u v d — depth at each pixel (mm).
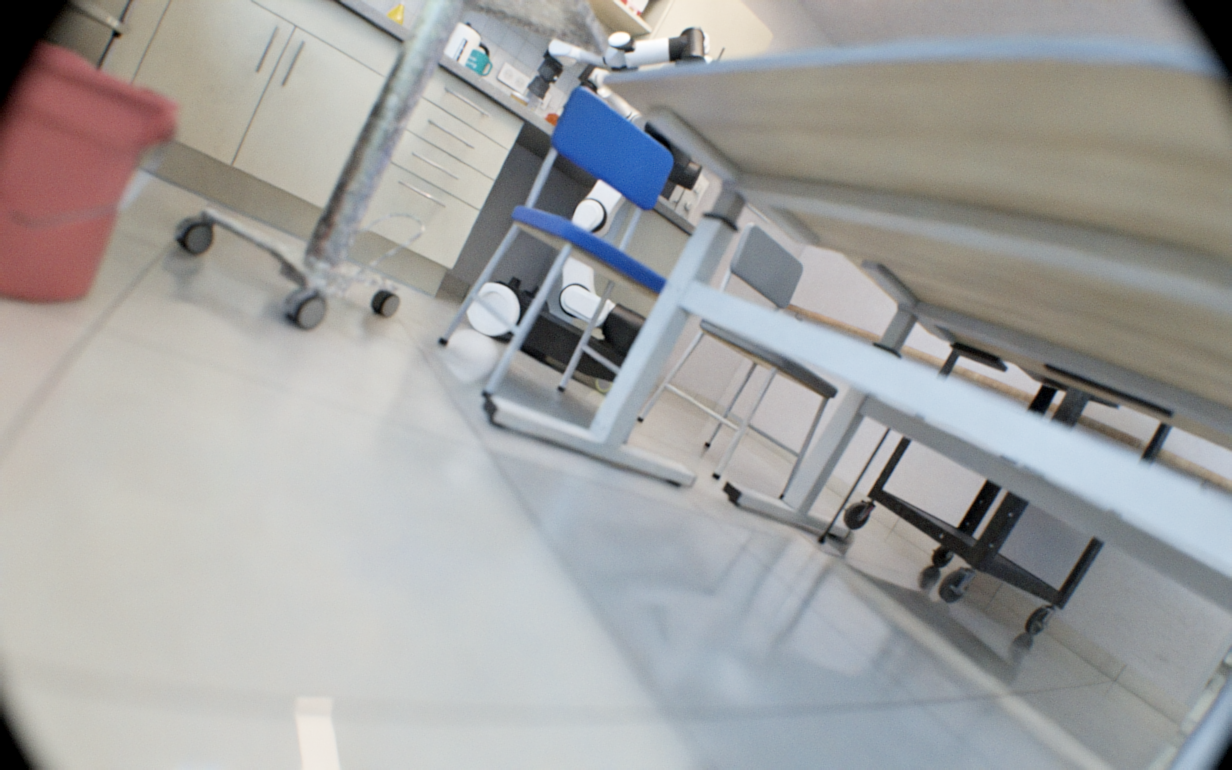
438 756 399
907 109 702
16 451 426
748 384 4188
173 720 314
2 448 417
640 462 1442
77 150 617
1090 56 451
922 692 999
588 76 2465
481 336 2245
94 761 261
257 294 1235
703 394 4256
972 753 845
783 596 1130
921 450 3119
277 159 2030
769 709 693
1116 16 2162
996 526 1874
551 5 1425
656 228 2888
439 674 478
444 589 596
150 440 556
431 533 688
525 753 443
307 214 2206
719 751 567
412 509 719
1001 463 1434
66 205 638
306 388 899
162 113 690
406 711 423
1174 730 1785
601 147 1726
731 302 1190
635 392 1352
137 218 1289
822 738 685
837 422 1822
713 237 1291
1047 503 1326
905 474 3147
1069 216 716
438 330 1914
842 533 2012
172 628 374
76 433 496
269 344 992
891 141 803
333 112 2059
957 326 1618
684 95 1031
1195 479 2150
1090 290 878
